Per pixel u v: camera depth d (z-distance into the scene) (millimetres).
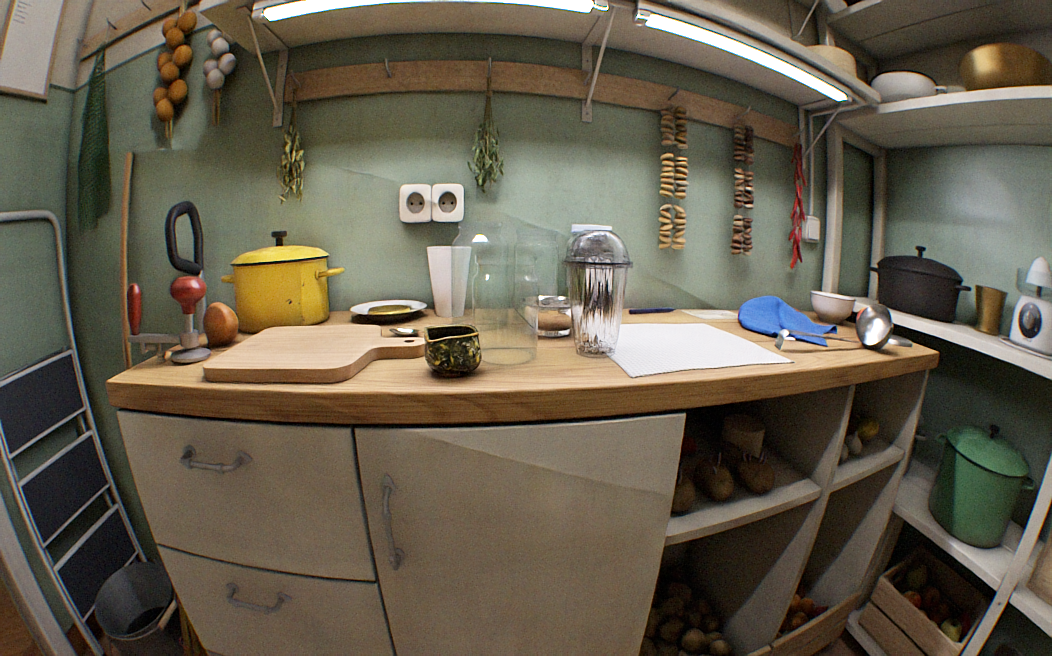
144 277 694
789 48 612
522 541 456
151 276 699
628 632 526
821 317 853
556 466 443
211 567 396
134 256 676
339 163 754
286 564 413
